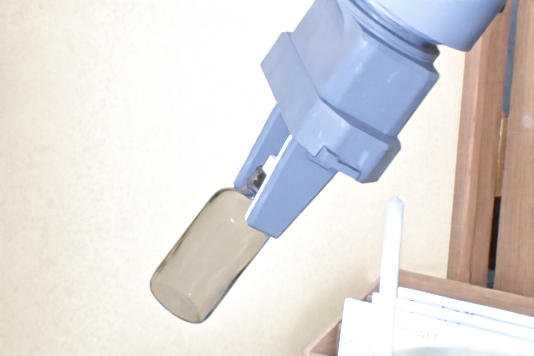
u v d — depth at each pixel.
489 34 1.551
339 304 1.442
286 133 0.800
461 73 1.554
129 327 1.216
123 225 1.194
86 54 1.136
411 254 1.529
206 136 1.257
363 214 1.452
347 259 1.442
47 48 1.105
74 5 1.119
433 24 0.719
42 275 1.133
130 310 1.214
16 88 1.087
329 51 0.745
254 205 0.775
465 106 1.558
